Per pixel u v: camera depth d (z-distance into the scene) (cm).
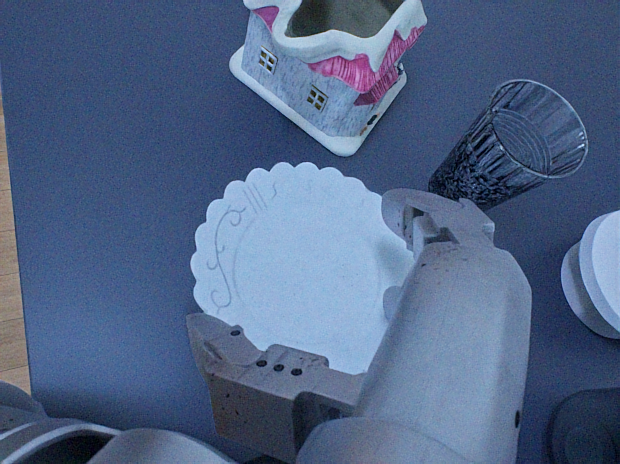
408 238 23.3
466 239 17.4
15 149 31.3
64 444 13.0
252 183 31.9
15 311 110.2
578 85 46.2
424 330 13.1
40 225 30.0
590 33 49.4
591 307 35.1
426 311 13.6
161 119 34.5
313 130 36.4
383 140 38.5
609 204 41.9
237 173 34.5
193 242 31.9
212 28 38.4
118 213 31.4
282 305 30.7
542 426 33.2
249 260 31.1
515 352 12.9
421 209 21.8
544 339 35.7
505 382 12.1
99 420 27.1
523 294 14.8
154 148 33.6
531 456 32.3
